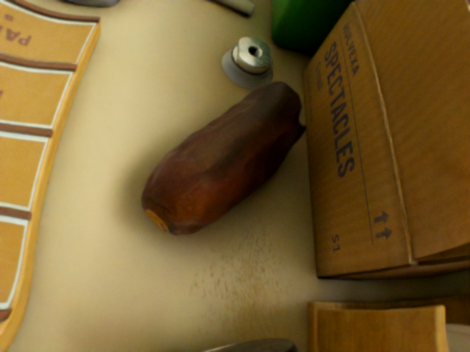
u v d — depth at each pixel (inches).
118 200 8.48
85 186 8.32
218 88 11.02
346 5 10.31
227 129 7.46
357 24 8.77
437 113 5.39
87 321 7.07
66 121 8.80
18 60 7.77
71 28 8.91
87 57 9.21
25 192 6.79
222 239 8.99
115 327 7.27
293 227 9.89
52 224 7.66
